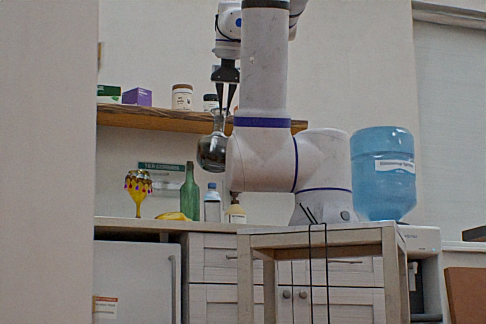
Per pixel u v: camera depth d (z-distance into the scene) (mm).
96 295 2802
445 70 4314
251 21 2446
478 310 3775
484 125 4327
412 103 4097
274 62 2445
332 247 2617
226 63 3140
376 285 3161
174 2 3767
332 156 2472
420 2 4253
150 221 2894
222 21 2999
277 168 2445
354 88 4000
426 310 3579
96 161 3491
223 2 3107
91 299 1062
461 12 4378
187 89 3536
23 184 1062
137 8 3699
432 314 3441
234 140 2458
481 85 4374
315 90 3924
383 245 2289
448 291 3797
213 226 2970
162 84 3665
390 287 2261
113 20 3648
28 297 1036
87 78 1121
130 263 2864
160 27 3718
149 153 3578
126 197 3503
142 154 3566
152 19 3713
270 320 2613
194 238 2951
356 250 2597
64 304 1049
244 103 2467
